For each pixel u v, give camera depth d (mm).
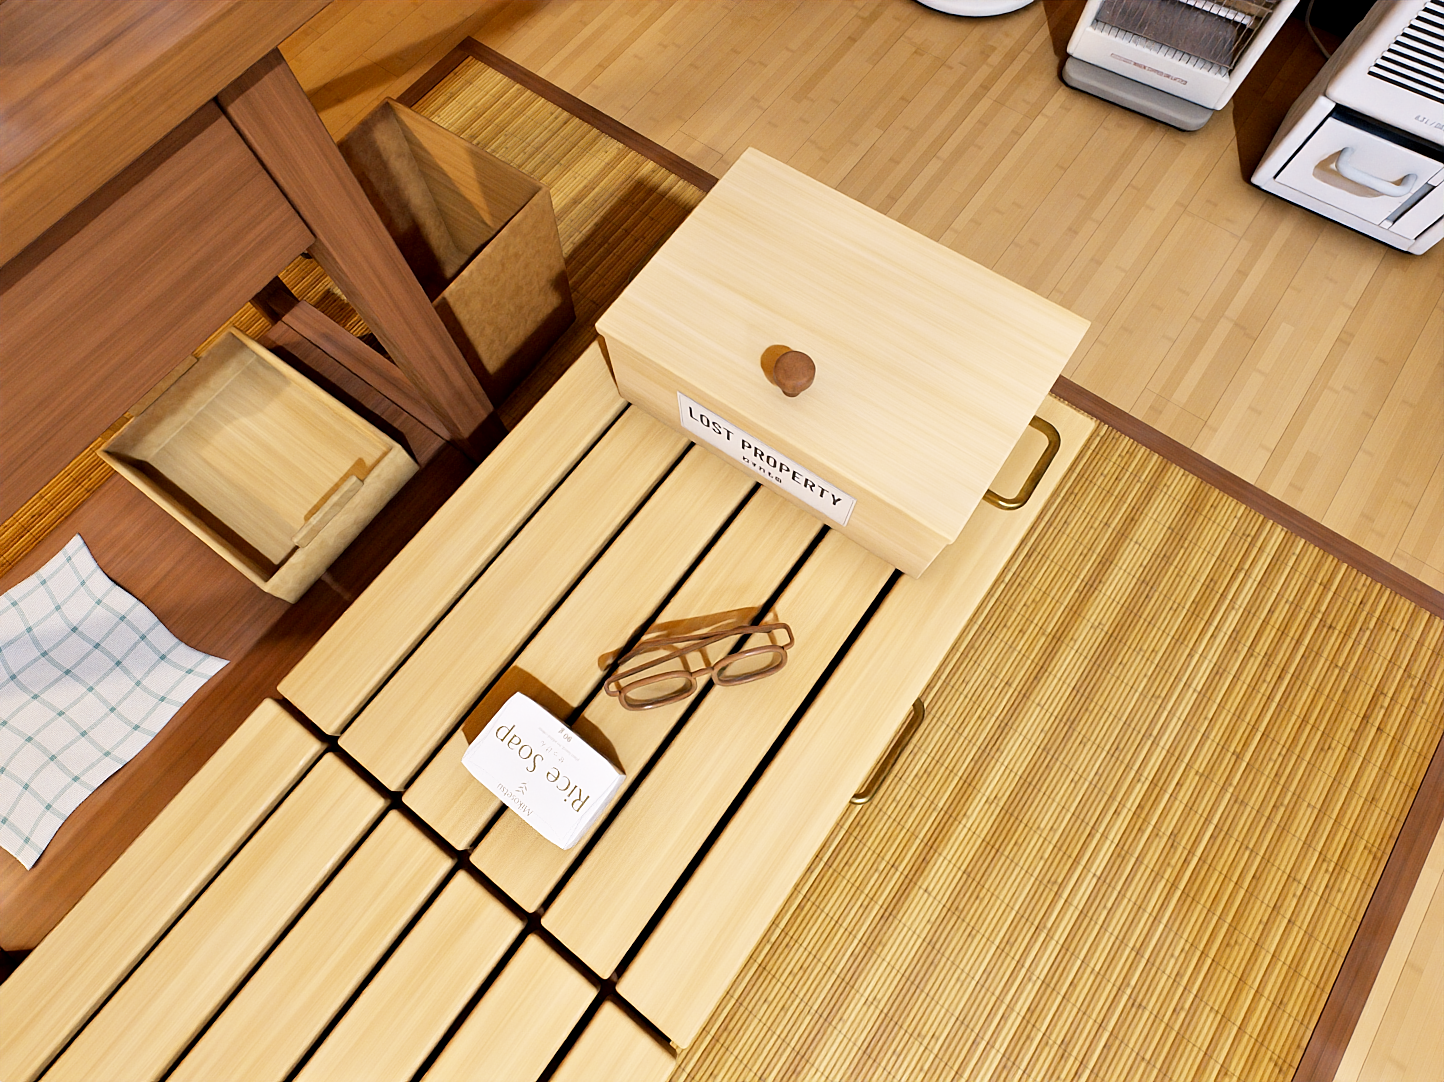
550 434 612
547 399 622
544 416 617
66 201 346
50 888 722
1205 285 1152
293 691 548
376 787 534
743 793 777
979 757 935
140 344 444
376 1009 481
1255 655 968
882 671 544
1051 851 899
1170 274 1160
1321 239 1175
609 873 504
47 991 488
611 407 619
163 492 834
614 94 1304
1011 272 1167
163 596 816
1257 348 1115
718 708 538
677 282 533
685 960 486
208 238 441
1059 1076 825
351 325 1162
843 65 1315
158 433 856
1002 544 573
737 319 522
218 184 428
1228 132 1249
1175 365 1108
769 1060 835
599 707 540
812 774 522
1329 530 1020
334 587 815
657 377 543
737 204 554
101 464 1093
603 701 541
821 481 518
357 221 512
